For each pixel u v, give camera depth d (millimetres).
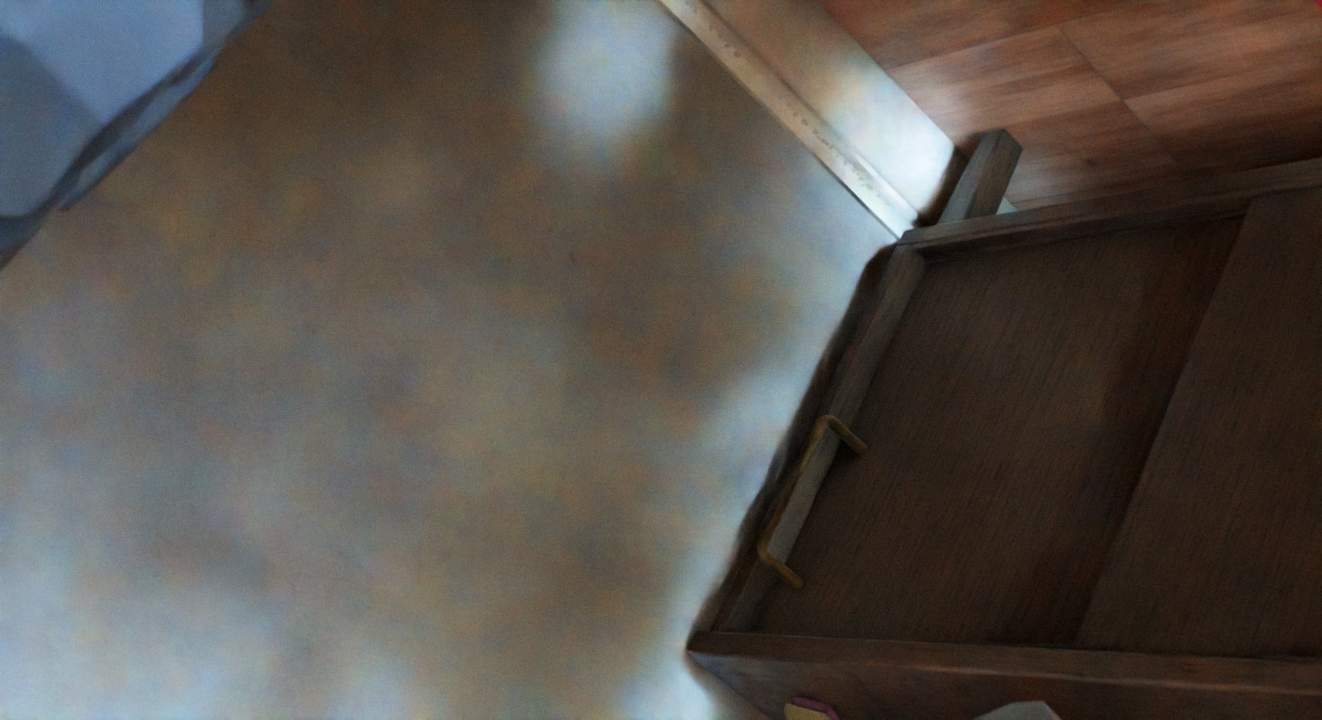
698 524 1681
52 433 1356
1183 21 1596
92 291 1380
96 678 1362
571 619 1598
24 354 1348
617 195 1655
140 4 76
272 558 1446
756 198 1746
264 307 1457
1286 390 1349
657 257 1676
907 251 1769
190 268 1424
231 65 1455
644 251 1668
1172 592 1309
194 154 1433
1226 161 1719
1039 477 1500
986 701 1408
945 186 1864
